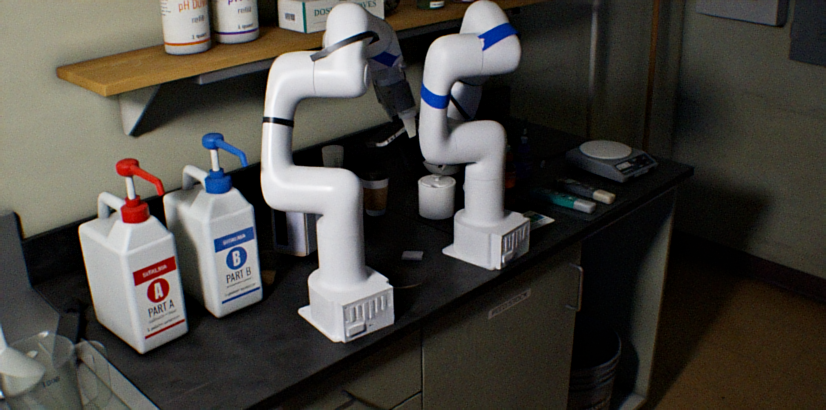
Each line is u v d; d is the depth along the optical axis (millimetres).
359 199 1349
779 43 2990
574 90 2805
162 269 1316
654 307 2322
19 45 1439
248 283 1461
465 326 1592
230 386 1261
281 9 1744
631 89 3090
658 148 3389
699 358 2825
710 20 3176
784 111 3058
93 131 1601
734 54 3144
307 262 1655
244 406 1213
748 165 3243
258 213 1888
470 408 1691
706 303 3181
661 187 2007
